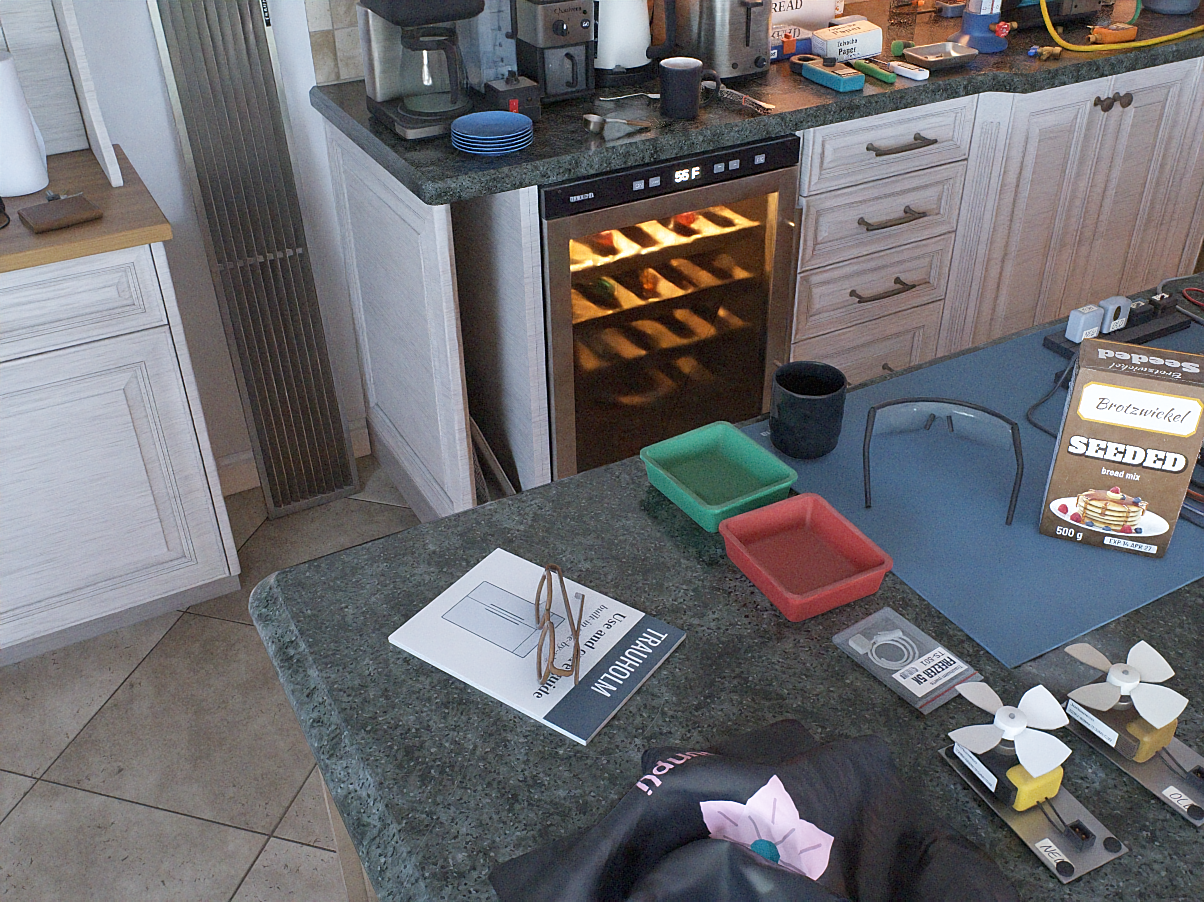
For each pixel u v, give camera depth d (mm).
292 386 2576
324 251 2594
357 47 2405
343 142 2361
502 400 2456
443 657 979
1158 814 843
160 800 2004
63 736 2128
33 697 2212
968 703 937
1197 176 2917
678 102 2170
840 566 1078
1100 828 828
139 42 2207
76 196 1984
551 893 748
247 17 2246
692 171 2205
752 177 2283
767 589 1034
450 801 860
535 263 2159
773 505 1104
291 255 2470
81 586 2208
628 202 2172
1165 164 2835
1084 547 1098
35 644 2292
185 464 2184
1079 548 1097
